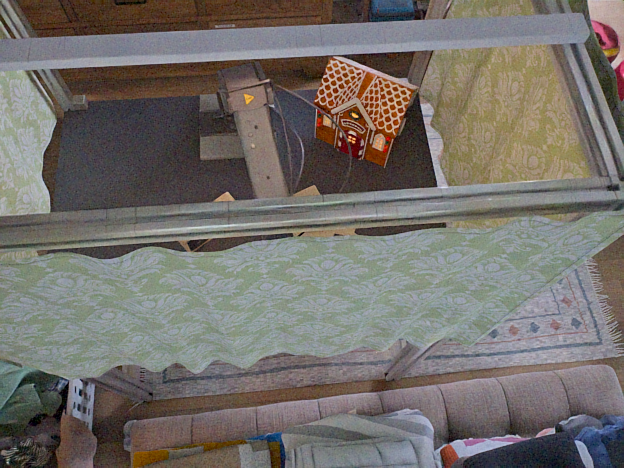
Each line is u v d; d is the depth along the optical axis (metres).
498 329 1.954
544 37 0.644
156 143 1.321
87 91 2.347
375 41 0.631
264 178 0.932
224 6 1.985
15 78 1.149
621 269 2.070
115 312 0.733
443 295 0.825
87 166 1.289
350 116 1.179
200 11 2.001
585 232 0.618
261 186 0.933
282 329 0.917
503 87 0.950
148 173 1.286
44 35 2.032
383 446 1.035
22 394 1.567
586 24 0.651
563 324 1.968
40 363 0.939
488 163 1.038
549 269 0.731
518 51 0.879
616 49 2.367
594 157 0.614
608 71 0.652
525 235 0.602
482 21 0.648
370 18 2.380
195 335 0.874
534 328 1.959
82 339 0.869
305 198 0.561
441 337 1.108
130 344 0.879
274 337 0.971
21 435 1.637
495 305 0.905
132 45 0.619
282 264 0.609
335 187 1.284
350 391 1.856
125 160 1.299
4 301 0.647
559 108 0.756
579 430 1.197
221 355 1.046
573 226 0.576
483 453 1.019
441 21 0.647
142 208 0.551
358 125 1.198
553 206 0.572
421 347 1.118
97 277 0.593
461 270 0.689
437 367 1.893
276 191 0.939
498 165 0.959
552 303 2.000
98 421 1.795
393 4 2.350
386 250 0.582
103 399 1.824
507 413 1.407
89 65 0.620
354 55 2.470
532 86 0.857
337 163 1.311
